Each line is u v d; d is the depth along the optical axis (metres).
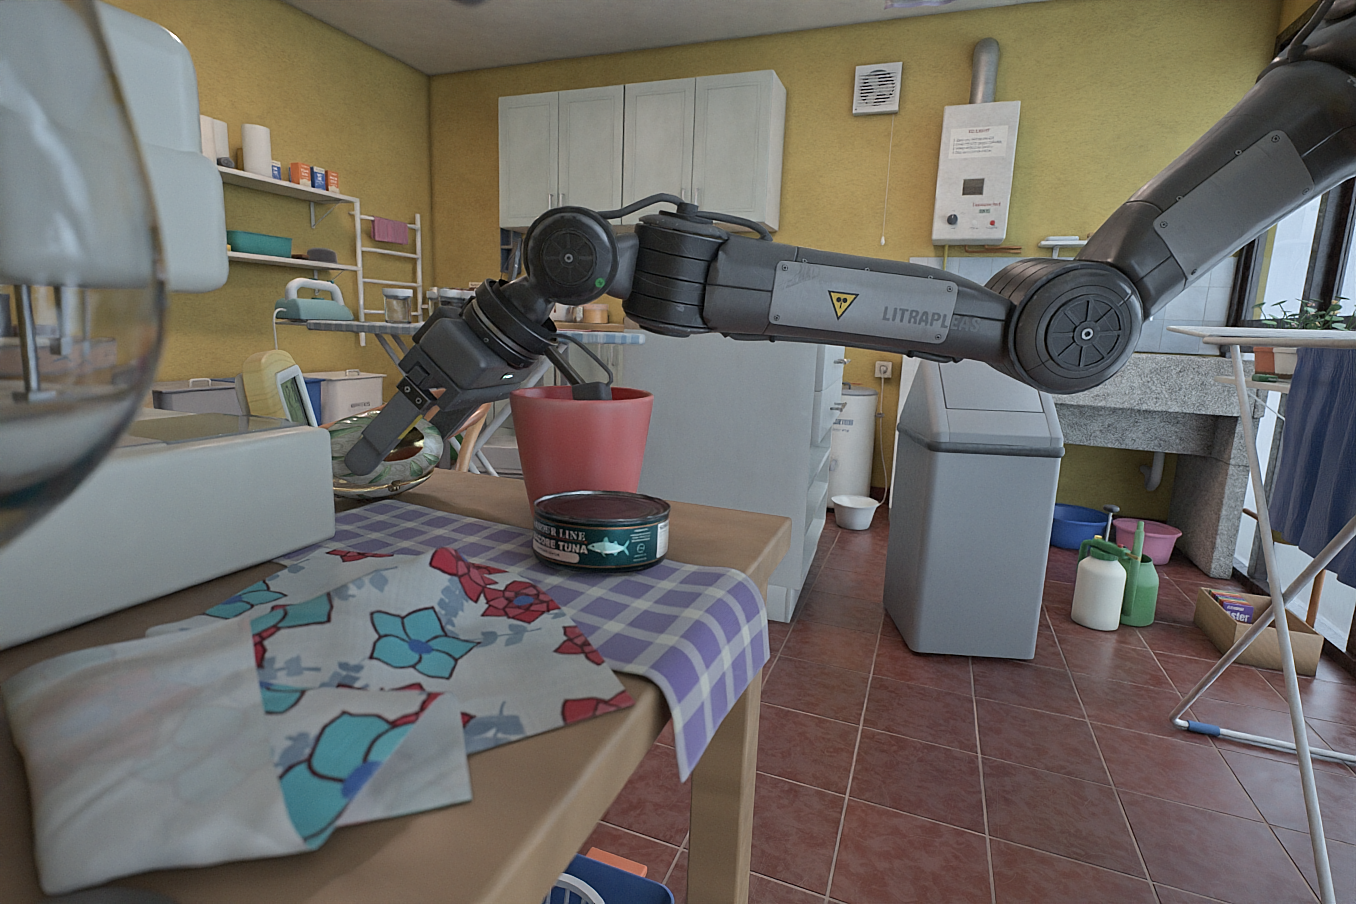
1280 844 1.226
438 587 0.318
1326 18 0.448
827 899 1.070
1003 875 1.130
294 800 0.191
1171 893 1.105
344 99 3.720
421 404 0.454
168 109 0.330
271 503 0.386
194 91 0.345
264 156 3.072
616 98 3.515
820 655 1.871
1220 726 1.597
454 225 4.379
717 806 0.525
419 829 0.193
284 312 2.205
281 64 3.358
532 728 0.241
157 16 2.826
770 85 3.223
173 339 3.007
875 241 3.450
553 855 0.203
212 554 0.357
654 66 3.741
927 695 1.684
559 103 3.638
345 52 3.698
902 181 3.363
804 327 0.478
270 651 0.256
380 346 4.128
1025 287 0.462
